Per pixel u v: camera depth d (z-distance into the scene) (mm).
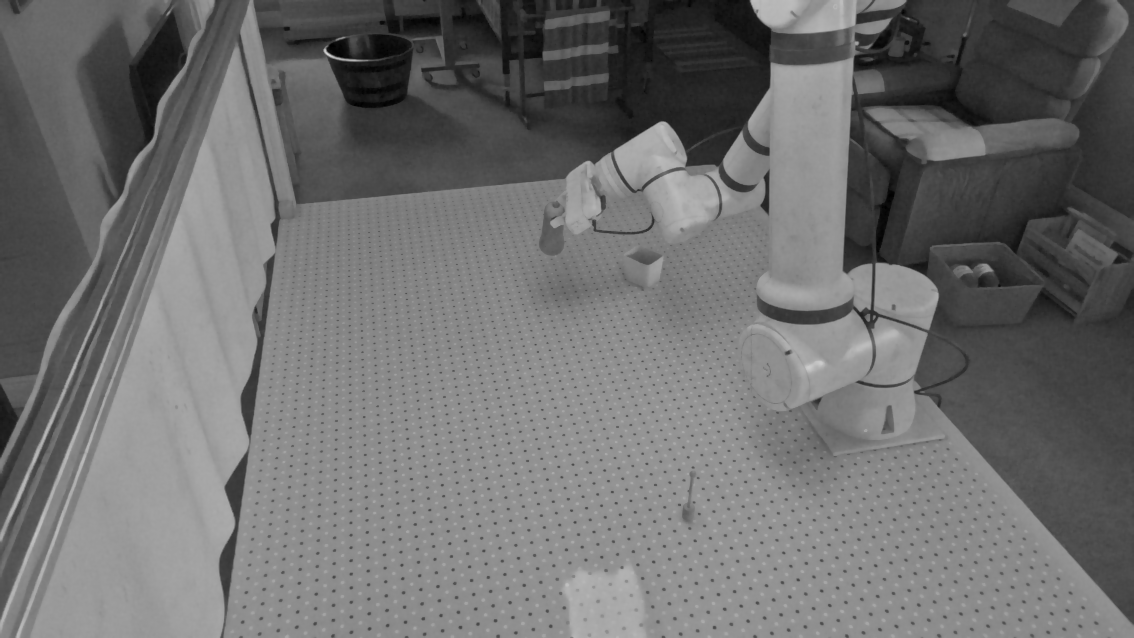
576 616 1264
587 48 4850
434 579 1320
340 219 2295
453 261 2111
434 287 2012
